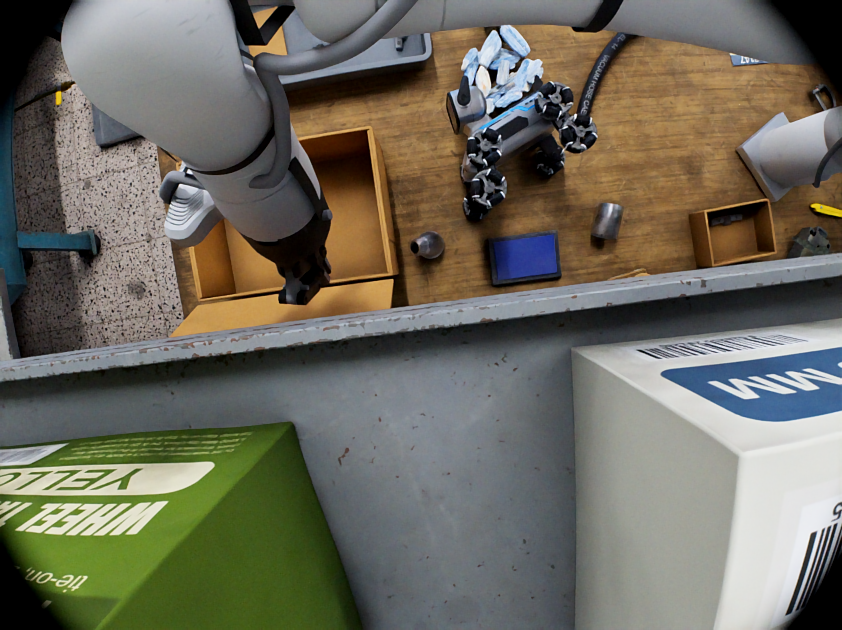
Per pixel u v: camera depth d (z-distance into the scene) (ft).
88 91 0.460
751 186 2.058
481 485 0.519
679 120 2.027
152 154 4.937
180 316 5.214
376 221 2.136
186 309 2.244
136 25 0.395
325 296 1.748
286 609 0.364
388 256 1.815
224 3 0.470
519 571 0.535
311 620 0.405
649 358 0.403
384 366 0.501
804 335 0.416
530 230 2.132
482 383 0.500
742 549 0.206
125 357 0.459
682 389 0.305
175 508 0.301
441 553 0.534
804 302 0.474
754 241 2.086
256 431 0.491
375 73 1.996
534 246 2.096
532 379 0.498
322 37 0.533
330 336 0.448
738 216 2.049
